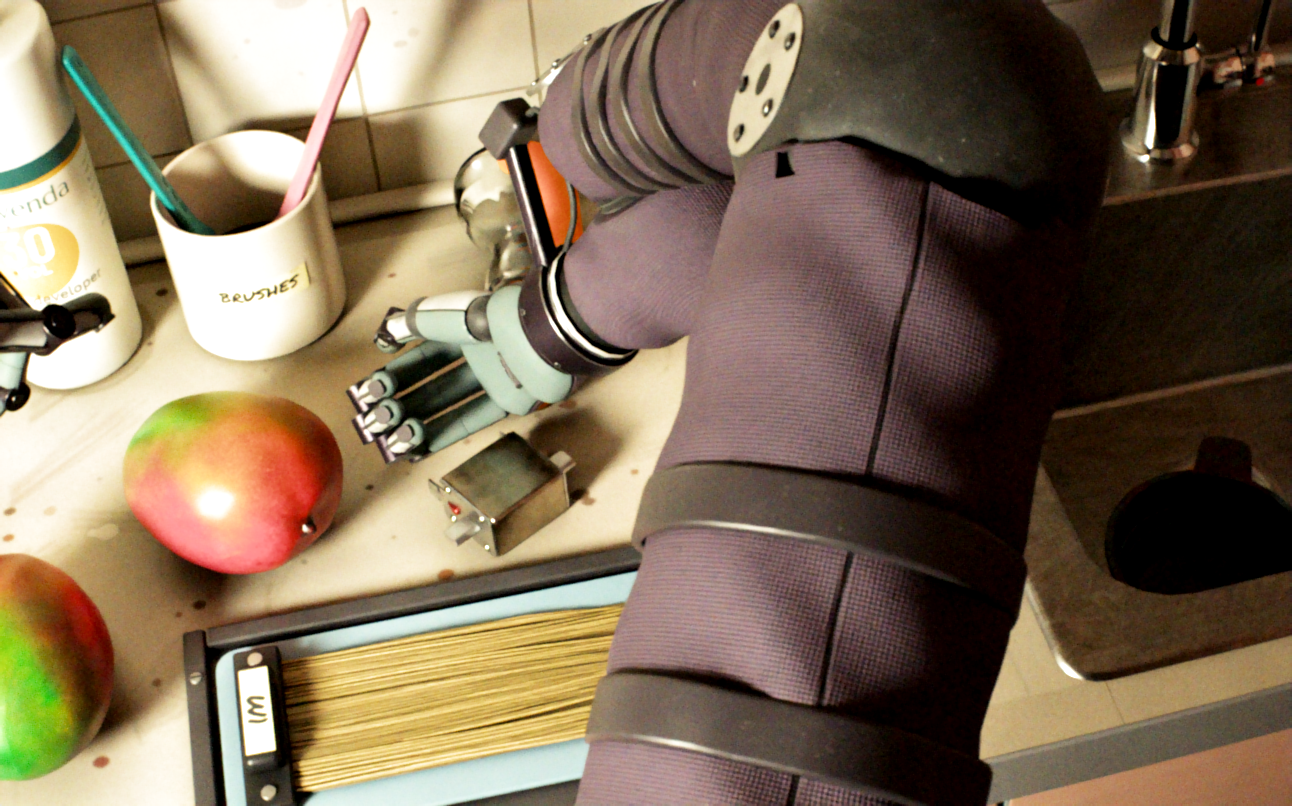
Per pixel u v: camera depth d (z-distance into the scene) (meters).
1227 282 1.204
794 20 0.460
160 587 0.967
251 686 0.881
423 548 0.976
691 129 0.612
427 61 1.105
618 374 1.058
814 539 0.406
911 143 0.434
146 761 0.890
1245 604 0.914
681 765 0.399
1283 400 1.245
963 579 0.413
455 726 0.879
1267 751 0.957
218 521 0.915
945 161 0.434
